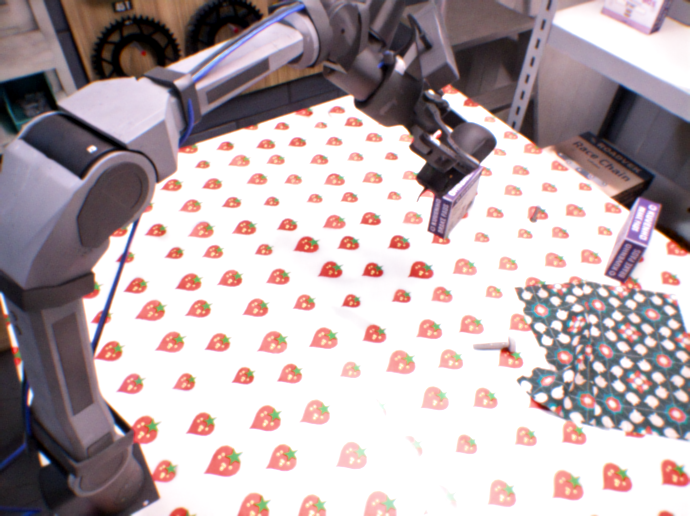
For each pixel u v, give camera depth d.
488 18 1.452
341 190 0.959
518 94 1.135
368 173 0.993
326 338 0.743
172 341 0.734
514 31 1.434
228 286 0.802
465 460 0.630
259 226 0.891
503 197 0.956
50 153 0.350
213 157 1.016
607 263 0.842
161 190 0.948
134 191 0.369
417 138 0.594
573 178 0.999
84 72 1.398
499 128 1.105
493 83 1.796
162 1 1.366
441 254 0.857
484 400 0.684
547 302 0.794
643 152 1.425
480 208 0.935
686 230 1.253
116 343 0.729
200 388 0.686
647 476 0.621
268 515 0.583
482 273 0.832
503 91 1.566
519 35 1.524
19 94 1.313
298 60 0.492
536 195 0.962
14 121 1.199
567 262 0.852
